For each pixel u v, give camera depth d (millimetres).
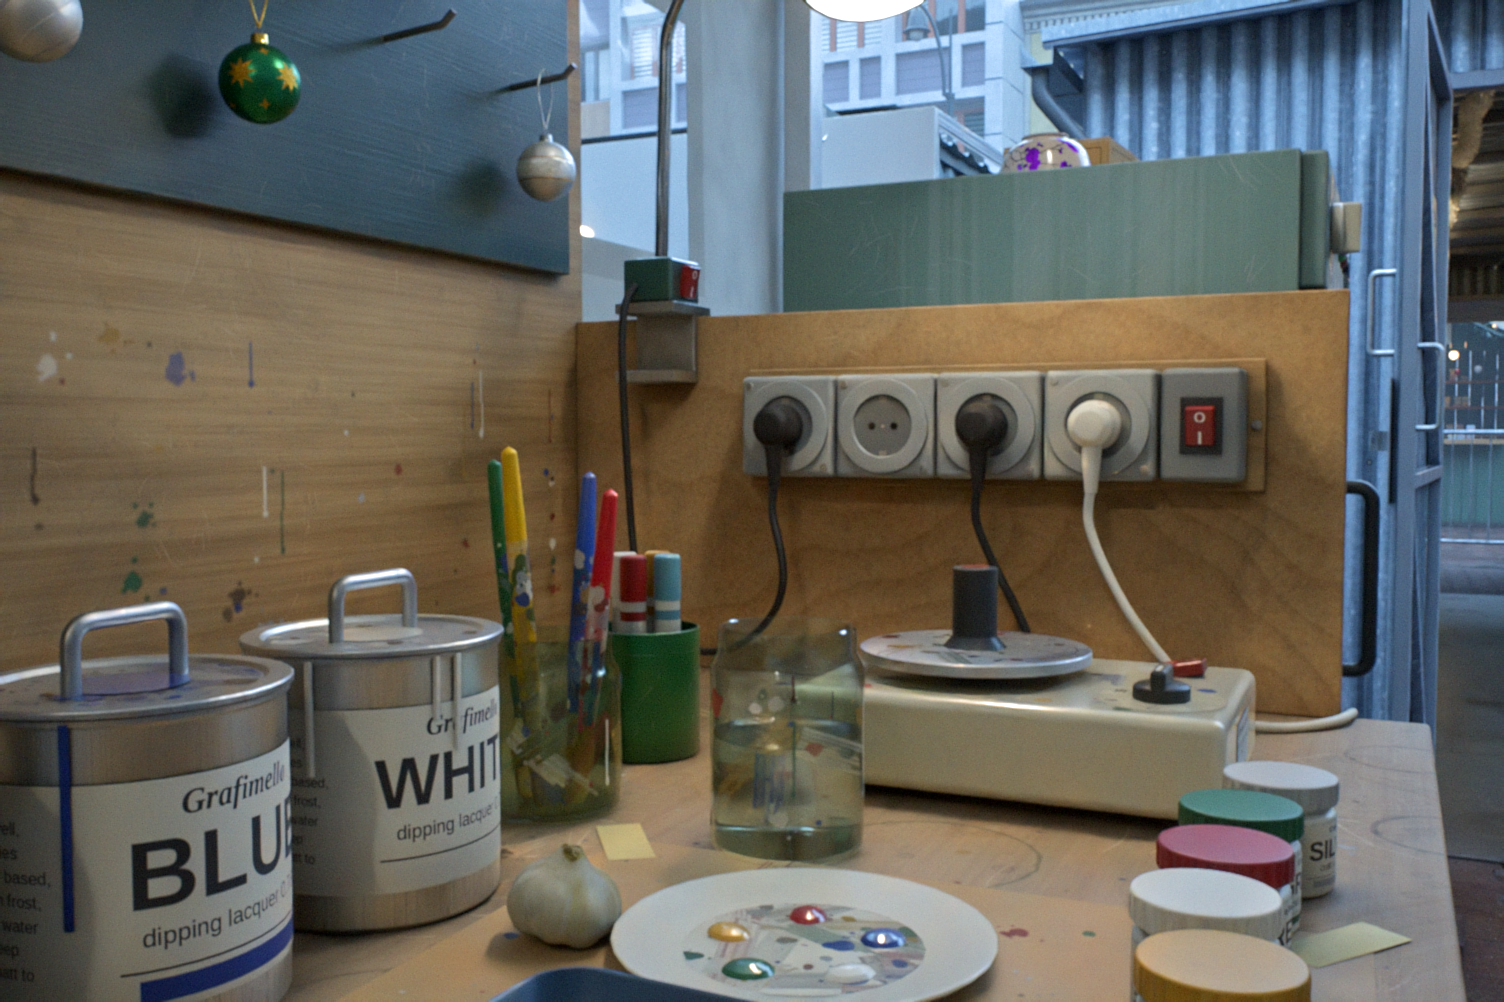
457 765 593
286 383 941
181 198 842
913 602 1143
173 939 461
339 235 985
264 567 927
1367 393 3494
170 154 834
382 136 1007
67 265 784
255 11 893
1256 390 1006
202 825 467
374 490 1026
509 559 729
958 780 762
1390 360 3454
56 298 778
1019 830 727
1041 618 1096
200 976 468
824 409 1108
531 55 1178
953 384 1062
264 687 486
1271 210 1075
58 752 444
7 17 686
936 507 1130
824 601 1178
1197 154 3641
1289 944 520
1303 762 875
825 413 1107
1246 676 838
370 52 993
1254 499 1022
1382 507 3480
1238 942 428
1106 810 730
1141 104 3695
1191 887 480
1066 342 1076
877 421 1090
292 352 946
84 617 480
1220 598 1036
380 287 1027
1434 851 690
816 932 569
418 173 1045
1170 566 1051
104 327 807
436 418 1090
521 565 729
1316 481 1002
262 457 923
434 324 1085
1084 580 1080
